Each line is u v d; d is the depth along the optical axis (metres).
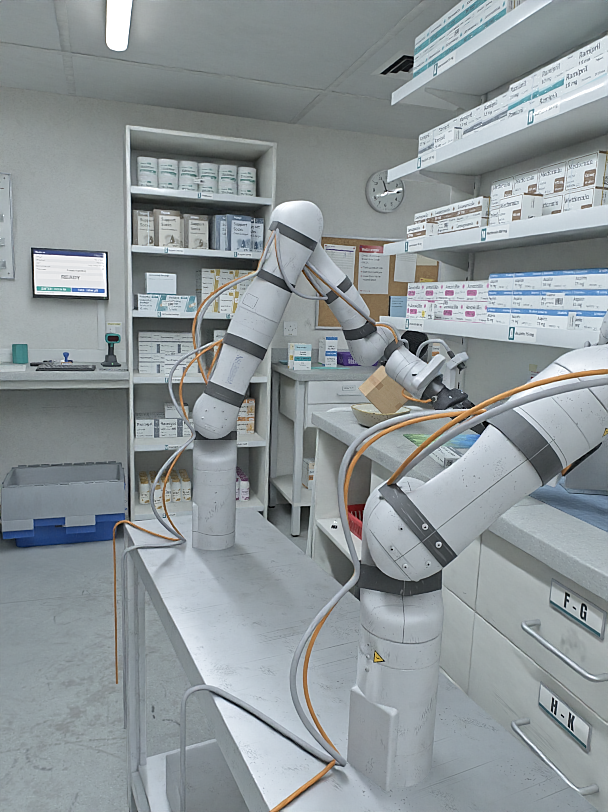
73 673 2.129
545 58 1.630
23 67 2.853
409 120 3.460
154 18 2.305
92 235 3.371
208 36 2.446
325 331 3.884
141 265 3.467
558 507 1.177
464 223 1.805
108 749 1.778
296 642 0.957
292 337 3.824
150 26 2.374
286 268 1.206
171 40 2.497
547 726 1.044
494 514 0.615
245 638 0.963
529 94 1.488
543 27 1.452
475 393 2.023
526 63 1.668
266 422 3.425
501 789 0.678
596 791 0.936
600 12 1.370
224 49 2.568
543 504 1.199
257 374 3.497
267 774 0.688
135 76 2.919
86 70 2.863
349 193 3.778
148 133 3.018
